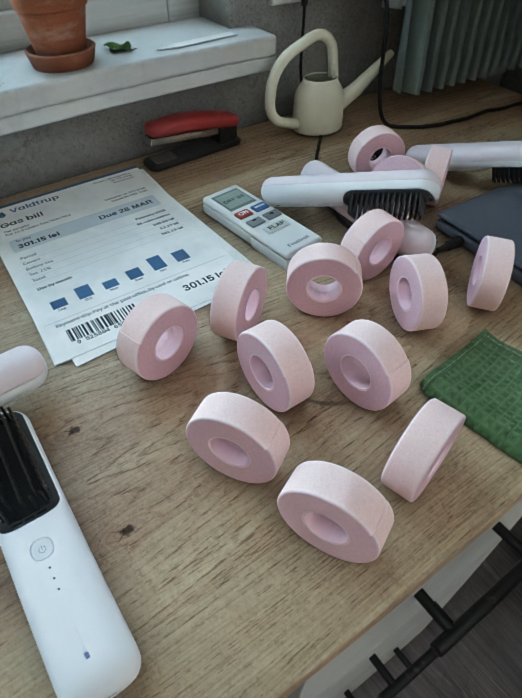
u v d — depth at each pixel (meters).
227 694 0.279
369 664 0.626
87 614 0.281
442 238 0.586
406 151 0.738
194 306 0.500
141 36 0.673
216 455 0.360
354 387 0.408
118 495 0.363
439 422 0.325
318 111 0.736
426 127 0.792
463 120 0.814
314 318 0.491
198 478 0.373
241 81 0.760
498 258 0.454
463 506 0.359
